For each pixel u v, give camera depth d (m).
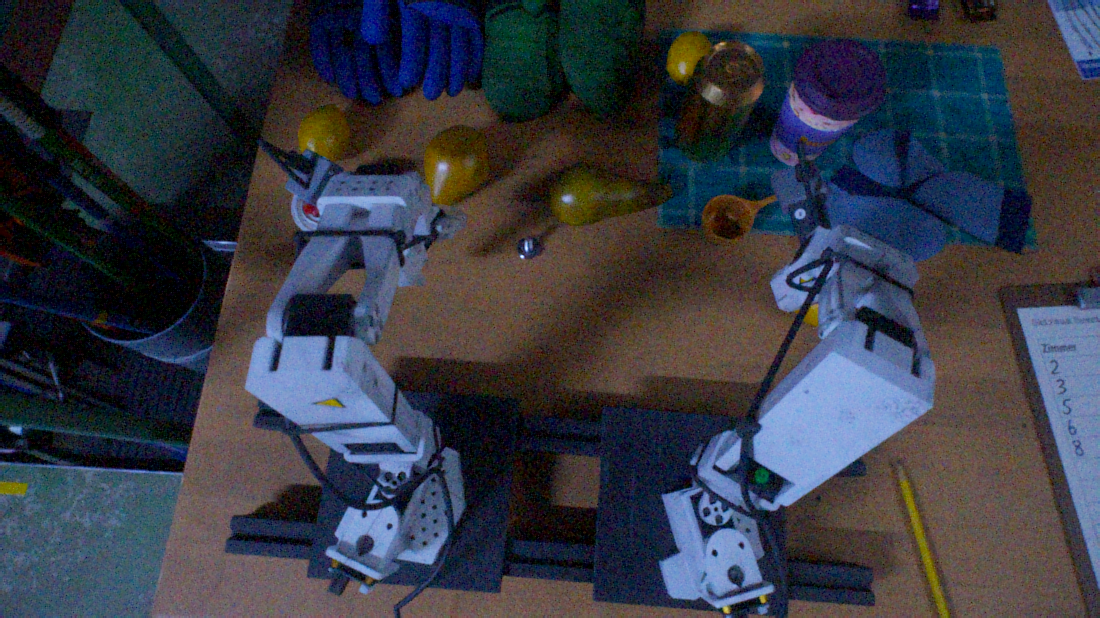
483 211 0.614
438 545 0.473
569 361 0.570
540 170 0.629
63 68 1.554
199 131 1.505
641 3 0.623
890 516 0.532
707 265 0.600
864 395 0.292
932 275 0.600
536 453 0.544
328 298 0.291
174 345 0.757
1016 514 0.534
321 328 0.284
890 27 0.689
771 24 0.688
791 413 0.324
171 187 1.458
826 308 0.335
